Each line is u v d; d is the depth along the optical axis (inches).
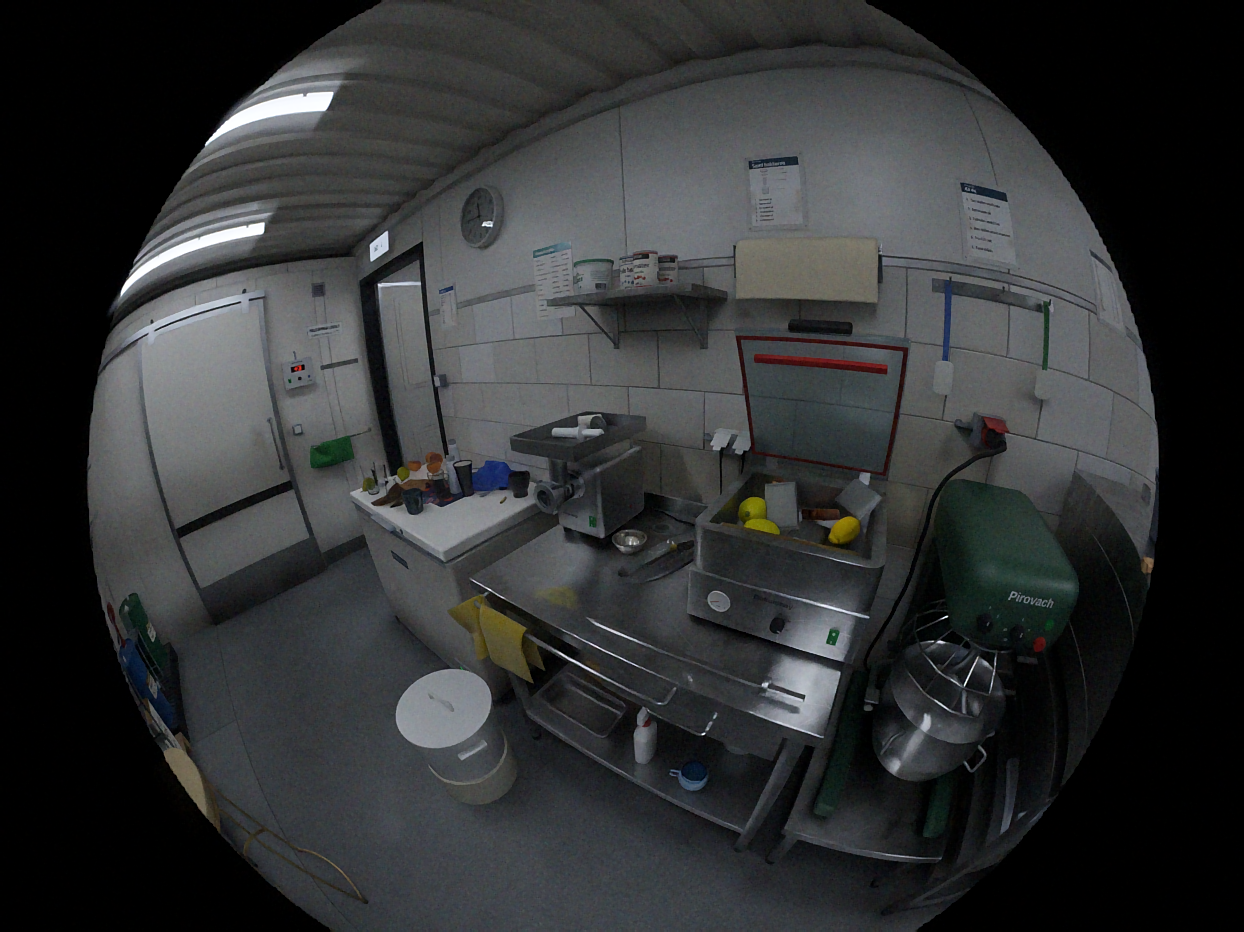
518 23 21.99
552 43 26.89
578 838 39.67
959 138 20.12
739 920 26.32
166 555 57.44
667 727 48.89
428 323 79.04
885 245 31.00
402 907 24.75
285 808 32.98
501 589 41.25
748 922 25.75
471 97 36.29
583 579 42.75
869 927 18.13
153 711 21.83
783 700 25.92
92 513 25.23
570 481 46.00
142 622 39.68
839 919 22.01
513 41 25.05
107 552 33.78
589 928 26.86
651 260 39.00
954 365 31.08
